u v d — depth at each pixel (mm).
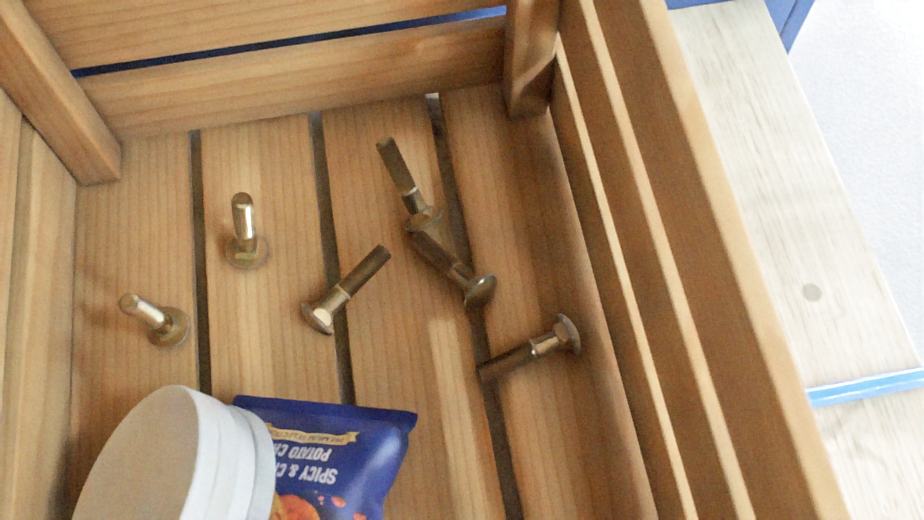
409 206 481
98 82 475
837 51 807
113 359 465
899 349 470
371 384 456
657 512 415
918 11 826
